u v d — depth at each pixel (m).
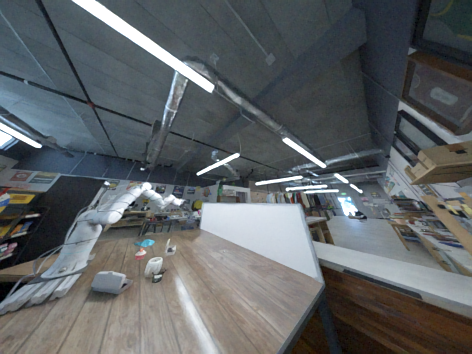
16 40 1.426
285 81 1.654
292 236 0.805
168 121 2.069
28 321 0.394
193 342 0.343
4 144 3.266
